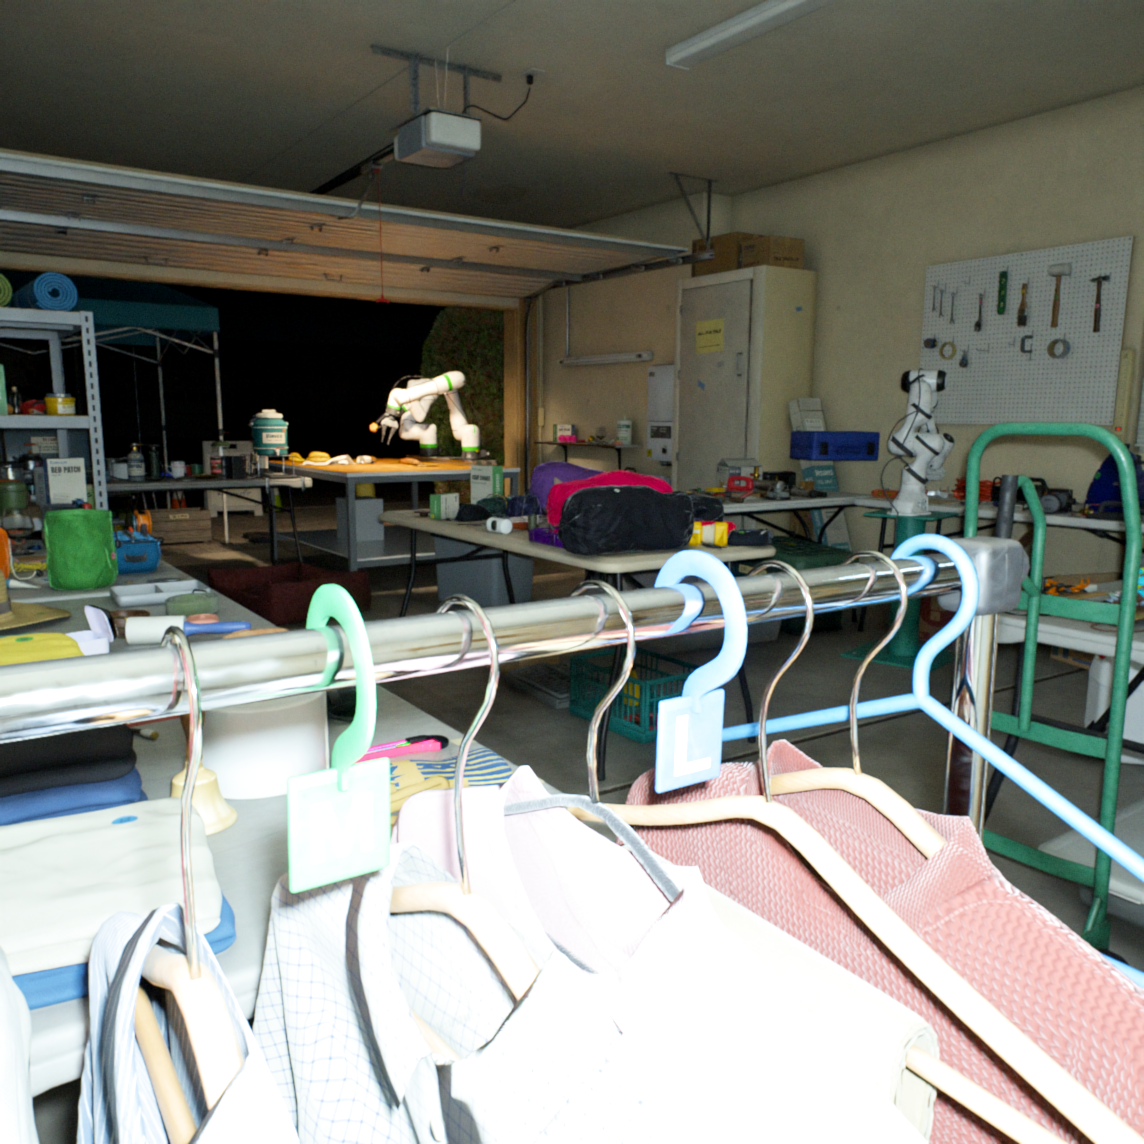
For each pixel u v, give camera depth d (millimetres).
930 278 5762
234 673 345
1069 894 2457
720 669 468
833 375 6446
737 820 642
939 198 5699
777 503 5097
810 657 4823
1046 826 2860
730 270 6606
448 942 479
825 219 6396
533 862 537
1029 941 470
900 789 3127
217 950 800
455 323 10297
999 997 482
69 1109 1688
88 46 4328
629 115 5191
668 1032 410
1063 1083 394
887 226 6007
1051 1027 460
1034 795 539
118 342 10252
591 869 486
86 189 5027
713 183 6685
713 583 467
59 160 4615
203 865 843
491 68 4510
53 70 4641
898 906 527
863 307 6203
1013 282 5343
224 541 9036
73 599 2313
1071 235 5091
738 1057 373
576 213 7693
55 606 2229
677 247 6715
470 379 10236
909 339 5942
